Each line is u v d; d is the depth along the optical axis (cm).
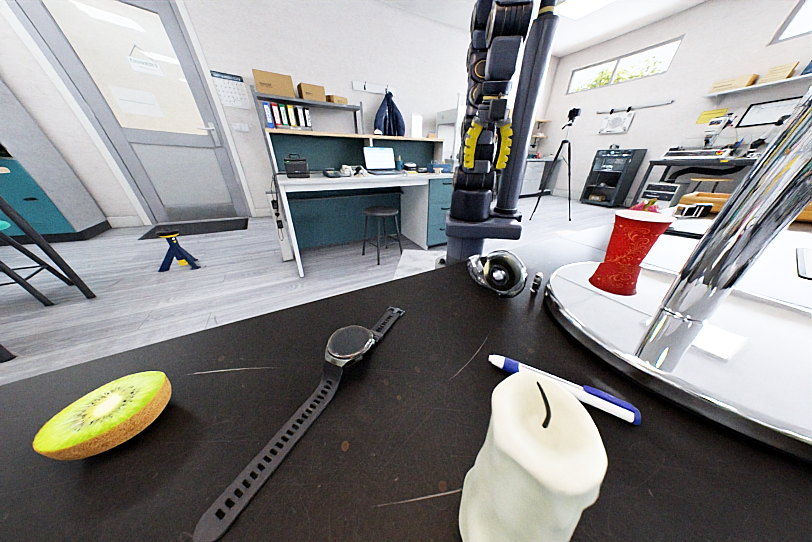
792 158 23.1
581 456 9.6
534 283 38.8
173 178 284.0
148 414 19.8
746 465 19.9
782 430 19.8
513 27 32.7
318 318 32.7
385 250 237.1
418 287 40.5
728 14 339.5
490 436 11.7
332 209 232.8
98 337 129.0
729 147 323.8
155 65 250.7
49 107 236.9
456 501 16.5
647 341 26.3
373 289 39.6
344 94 331.5
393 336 29.8
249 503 16.5
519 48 33.7
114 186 266.7
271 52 283.6
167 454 19.1
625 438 20.4
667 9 359.6
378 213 195.9
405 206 257.9
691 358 24.5
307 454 18.6
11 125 215.4
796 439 19.6
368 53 328.7
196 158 286.4
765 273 48.3
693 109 366.1
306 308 34.6
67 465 19.1
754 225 25.0
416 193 231.3
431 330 31.0
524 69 49.1
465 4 320.7
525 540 11.0
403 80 362.4
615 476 18.2
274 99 275.7
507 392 11.5
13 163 208.9
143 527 16.1
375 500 16.4
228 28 263.6
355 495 16.6
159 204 285.9
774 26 318.5
